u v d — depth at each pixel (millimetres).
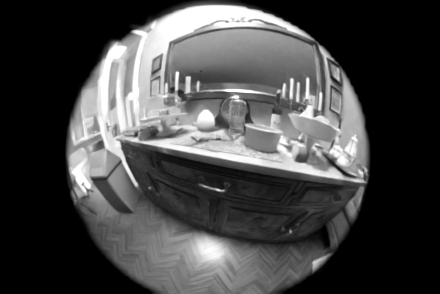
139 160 481
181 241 589
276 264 317
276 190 263
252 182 278
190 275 288
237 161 231
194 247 555
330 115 333
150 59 513
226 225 501
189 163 330
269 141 257
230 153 263
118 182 586
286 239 468
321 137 167
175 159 346
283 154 278
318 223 272
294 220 313
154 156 393
